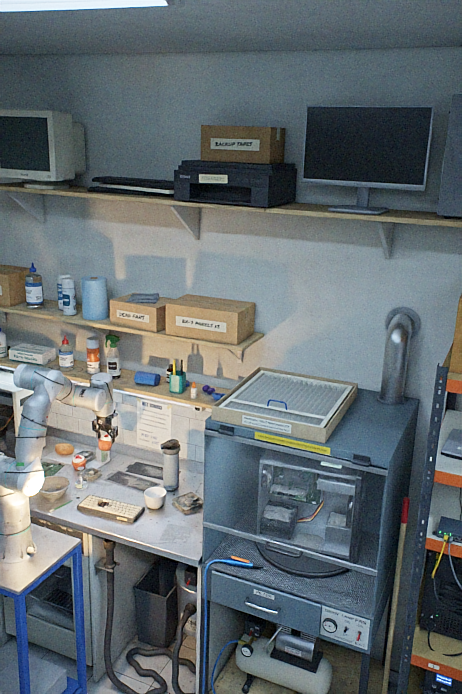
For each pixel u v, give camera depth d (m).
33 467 2.590
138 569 3.489
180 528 2.976
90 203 3.321
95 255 3.393
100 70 3.104
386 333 2.874
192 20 2.092
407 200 2.693
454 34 2.211
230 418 2.551
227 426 2.544
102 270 3.400
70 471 3.442
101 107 3.153
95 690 3.224
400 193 2.697
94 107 3.169
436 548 2.363
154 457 3.565
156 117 3.051
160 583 3.702
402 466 2.660
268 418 2.485
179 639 3.145
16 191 3.116
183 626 3.176
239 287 3.106
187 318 2.975
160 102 3.023
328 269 2.905
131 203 3.225
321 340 3.007
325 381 2.900
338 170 2.605
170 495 3.243
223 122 2.925
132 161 3.162
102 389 3.012
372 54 2.605
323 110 2.574
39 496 3.201
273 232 2.964
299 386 2.882
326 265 2.904
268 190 2.578
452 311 2.737
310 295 2.971
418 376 2.867
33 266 3.361
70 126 3.024
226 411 2.550
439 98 2.548
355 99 2.674
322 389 2.832
